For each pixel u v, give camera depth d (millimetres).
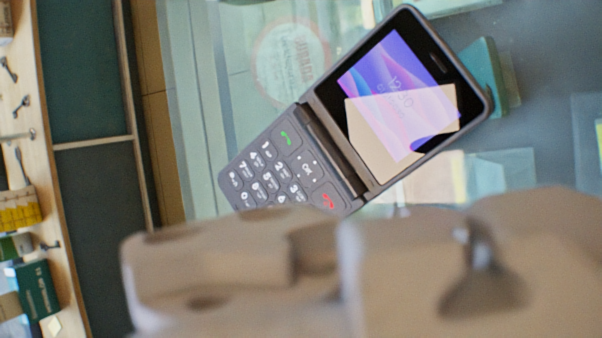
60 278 1355
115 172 1521
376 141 202
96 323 1395
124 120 1589
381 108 198
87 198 1414
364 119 204
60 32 1367
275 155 231
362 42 198
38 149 1302
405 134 194
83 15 1446
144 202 1621
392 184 201
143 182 1621
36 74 1256
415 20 184
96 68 1490
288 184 230
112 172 1509
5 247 1348
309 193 224
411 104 191
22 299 1284
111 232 1487
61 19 1370
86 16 1457
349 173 207
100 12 1509
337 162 208
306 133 215
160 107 1640
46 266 1377
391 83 194
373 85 199
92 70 1476
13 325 2857
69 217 1349
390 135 198
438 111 185
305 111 214
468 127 179
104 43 1523
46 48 1321
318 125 212
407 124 193
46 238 1363
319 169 219
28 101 1286
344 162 208
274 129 229
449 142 190
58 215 1298
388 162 201
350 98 206
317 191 221
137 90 1668
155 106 1654
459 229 78
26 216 1311
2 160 1496
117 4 1551
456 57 178
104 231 1462
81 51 1438
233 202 252
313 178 221
